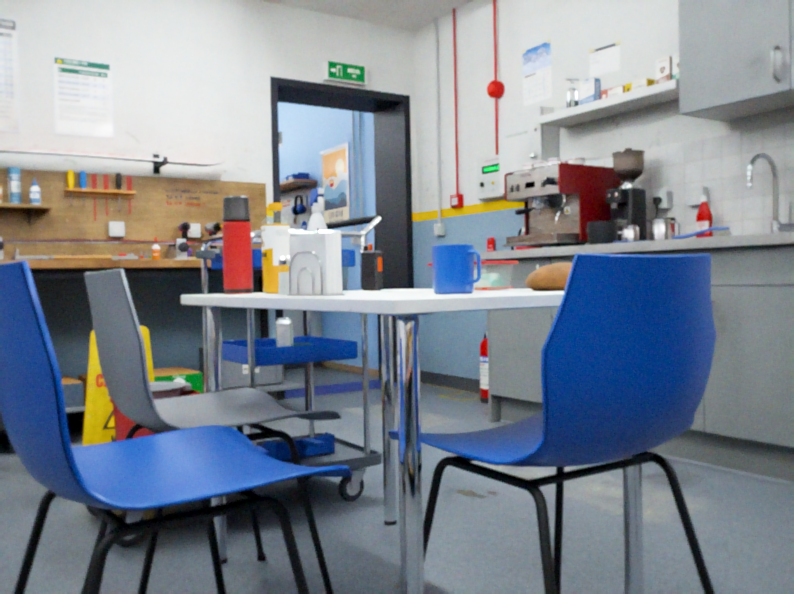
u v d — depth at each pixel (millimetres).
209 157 4747
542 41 4472
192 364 4697
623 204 3728
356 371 6411
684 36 3296
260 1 4924
